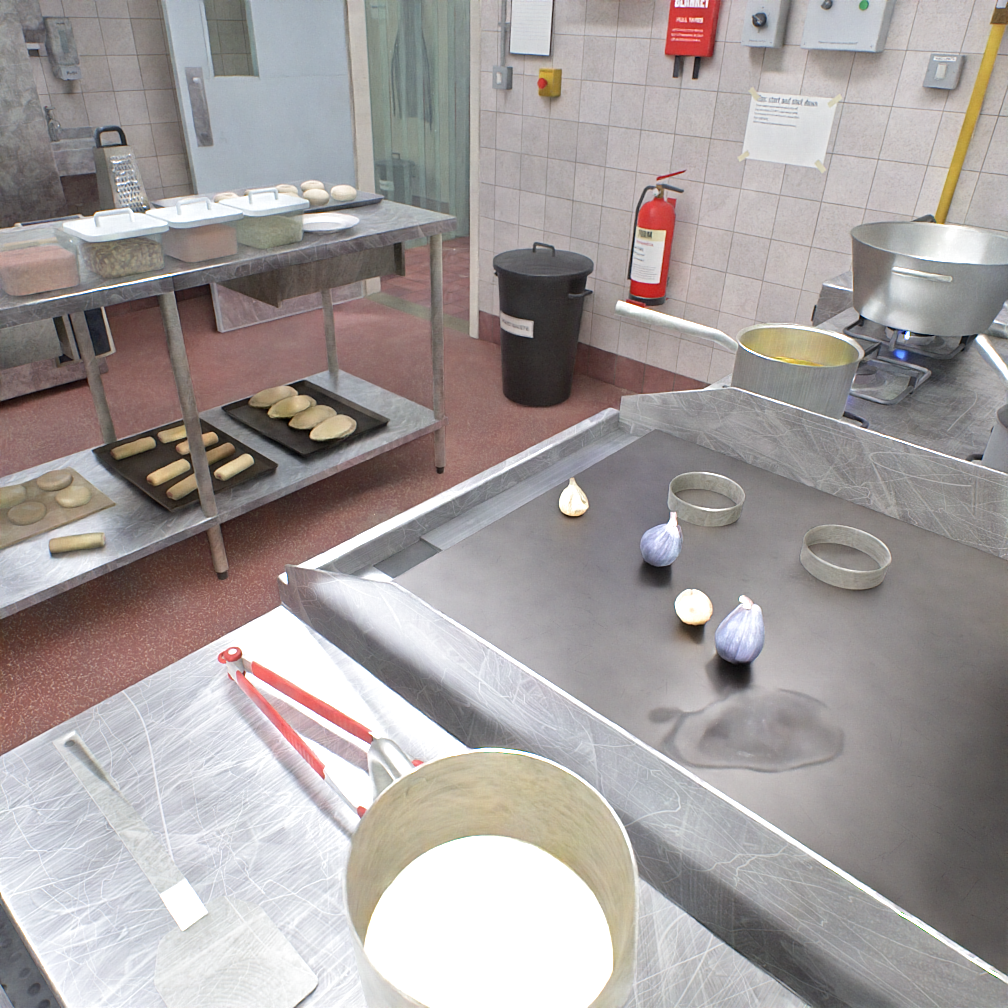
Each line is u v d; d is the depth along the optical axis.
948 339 1.640
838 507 1.016
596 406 3.407
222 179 3.737
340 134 4.086
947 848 0.598
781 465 1.081
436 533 0.988
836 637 0.800
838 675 0.754
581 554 0.913
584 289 3.175
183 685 0.721
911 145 2.457
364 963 0.351
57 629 2.111
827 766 0.661
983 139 2.328
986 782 0.651
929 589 0.873
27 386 3.257
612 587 0.861
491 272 3.853
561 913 0.439
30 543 2.066
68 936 0.525
